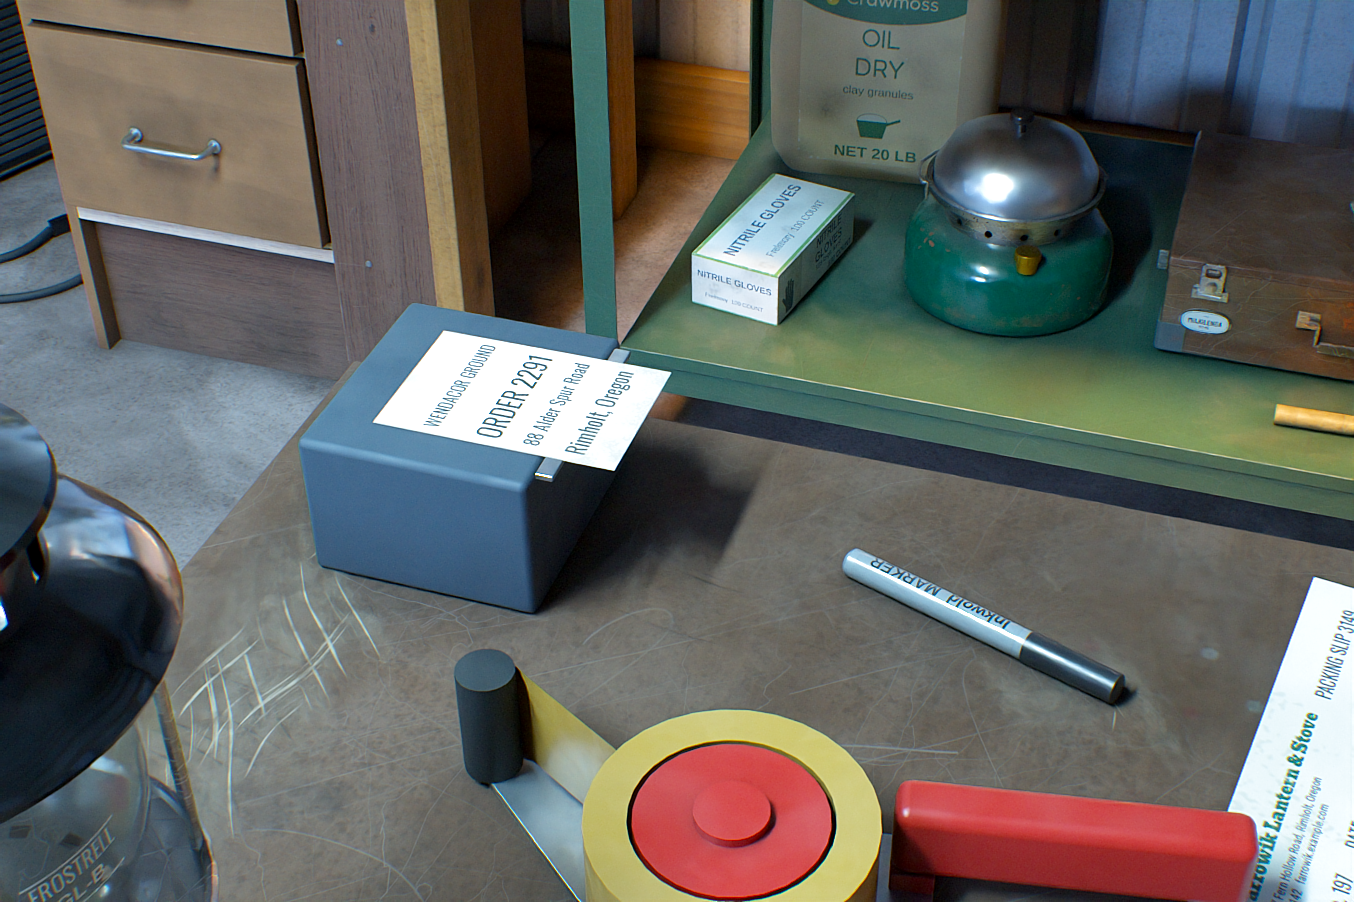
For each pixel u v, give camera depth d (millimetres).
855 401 2150
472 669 730
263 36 2158
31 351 2568
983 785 754
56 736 436
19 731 433
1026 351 2199
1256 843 672
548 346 876
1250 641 820
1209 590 847
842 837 663
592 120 2037
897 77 2417
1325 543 2224
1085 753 767
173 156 2255
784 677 804
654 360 2208
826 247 2320
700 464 924
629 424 825
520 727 750
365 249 2317
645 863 657
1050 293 2184
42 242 2801
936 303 2238
